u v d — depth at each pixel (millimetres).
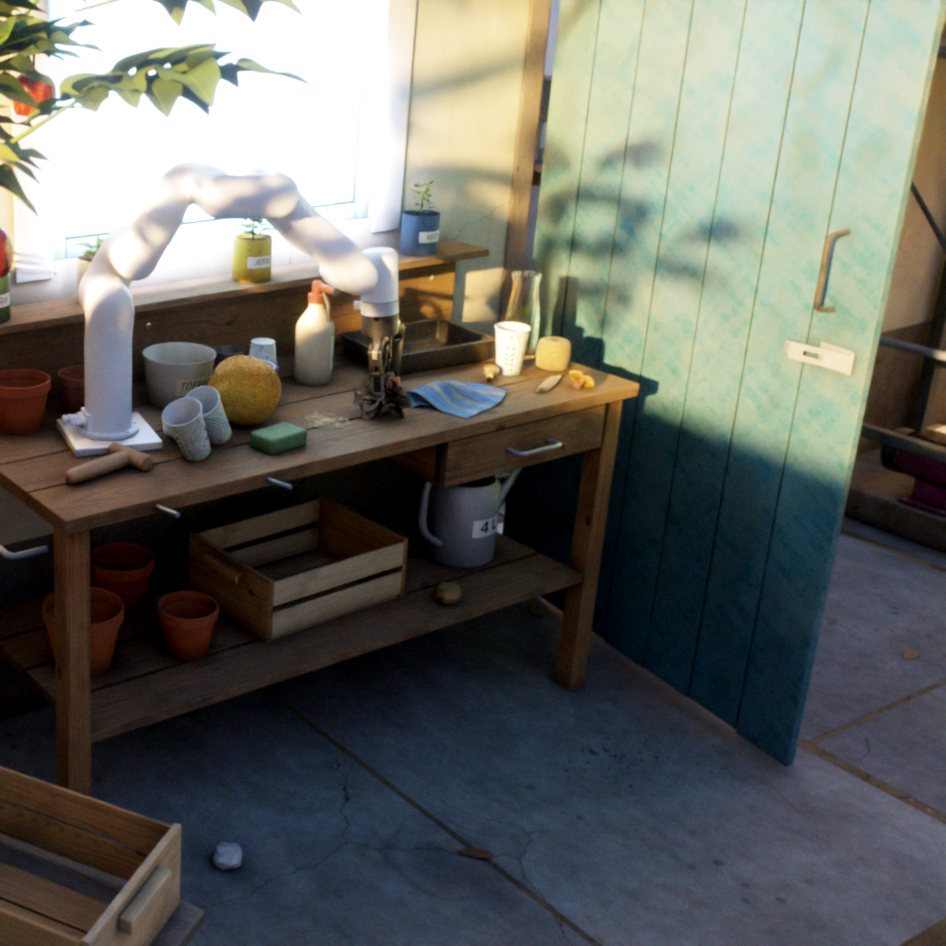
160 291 2934
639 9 3038
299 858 2652
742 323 2859
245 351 3150
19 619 2942
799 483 2766
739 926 2457
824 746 2997
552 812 2782
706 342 2962
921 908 2498
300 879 2592
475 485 3245
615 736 3042
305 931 2457
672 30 2951
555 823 2747
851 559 3887
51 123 2772
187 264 3034
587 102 3235
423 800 2825
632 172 3118
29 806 2011
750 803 2804
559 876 2593
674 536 3126
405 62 3165
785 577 2829
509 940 2430
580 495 3092
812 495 2738
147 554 2989
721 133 2854
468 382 2990
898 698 3181
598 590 3405
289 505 3410
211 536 3046
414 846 2683
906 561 3871
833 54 2571
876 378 4602
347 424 2741
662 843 2683
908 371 4692
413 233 3213
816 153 2634
